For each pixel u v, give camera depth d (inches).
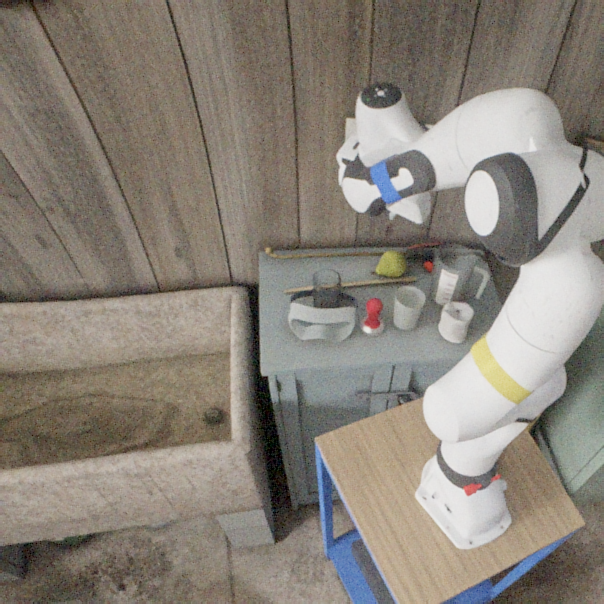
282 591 68.06
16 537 44.91
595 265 20.78
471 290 50.69
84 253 39.99
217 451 42.37
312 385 46.69
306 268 46.43
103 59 28.45
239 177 38.22
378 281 47.54
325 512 54.66
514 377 26.33
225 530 60.85
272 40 29.56
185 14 27.57
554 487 45.95
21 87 28.81
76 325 44.69
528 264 21.17
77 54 28.13
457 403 28.23
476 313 49.69
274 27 28.96
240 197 40.06
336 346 44.14
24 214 35.70
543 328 22.64
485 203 18.37
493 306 50.64
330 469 41.03
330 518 57.07
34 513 41.67
